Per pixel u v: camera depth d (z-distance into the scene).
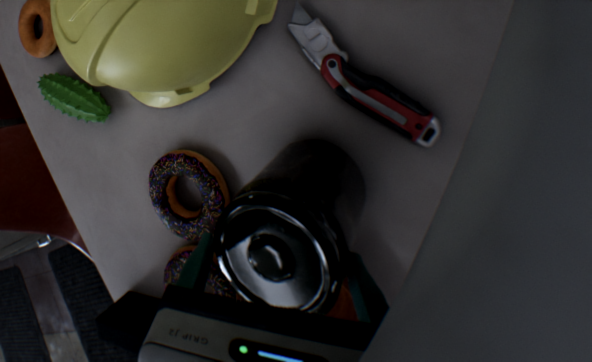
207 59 0.319
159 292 0.442
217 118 0.405
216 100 0.407
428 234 0.053
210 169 0.385
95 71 0.339
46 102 0.605
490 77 0.056
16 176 0.849
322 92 0.335
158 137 0.456
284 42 0.362
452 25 0.272
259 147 0.372
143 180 0.468
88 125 0.538
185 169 0.395
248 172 0.378
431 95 0.278
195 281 0.190
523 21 0.050
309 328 0.138
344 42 0.325
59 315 1.682
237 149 0.387
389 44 0.301
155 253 0.450
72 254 1.621
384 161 0.297
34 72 0.630
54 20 0.347
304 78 0.347
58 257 1.689
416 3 0.289
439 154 0.272
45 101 0.607
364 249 0.301
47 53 0.573
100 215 0.515
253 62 0.382
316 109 0.338
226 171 0.394
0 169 0.812
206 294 0.163
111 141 0.507
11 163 0.825
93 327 1.517
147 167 0.464
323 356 0.123
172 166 0.404
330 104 0.330
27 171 0.864
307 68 0.346
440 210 0.053
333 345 0.127
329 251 0.193
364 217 0.304
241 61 0.390
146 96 0.454
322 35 0.327
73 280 1.612
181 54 0.299
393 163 0.293
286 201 0.212
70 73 0.568
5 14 0.698
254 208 0.224
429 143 0.264
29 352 1.833
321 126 0.334
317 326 0.139
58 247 1.699
